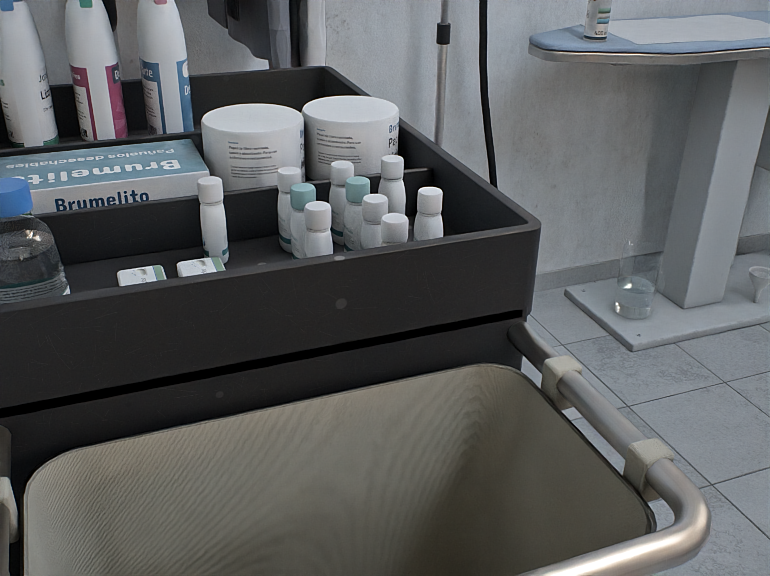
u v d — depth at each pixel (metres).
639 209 2.794
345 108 0.962
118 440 0.638
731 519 1.845
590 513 0.654
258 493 0.711
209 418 0.680
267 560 0.751
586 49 2.030
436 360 0.742
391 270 0.680
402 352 0.724
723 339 2.528
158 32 0.999
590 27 2.044
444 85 2.146
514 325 0.755
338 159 0.925
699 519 0.538
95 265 0.804
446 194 0.885
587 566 0.501
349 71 2.193
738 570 1.714
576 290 2.730
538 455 0.721
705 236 2.512
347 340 0.696
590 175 2.650
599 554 0.509
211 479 0.685
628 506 0.602
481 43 2.151
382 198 0.747
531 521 0.754
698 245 2.518
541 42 2.058
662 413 2.189
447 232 0.886
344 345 0.697
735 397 2.259
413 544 0.814
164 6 0.998
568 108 2.502
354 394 0.701
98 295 0.597
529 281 0.741
